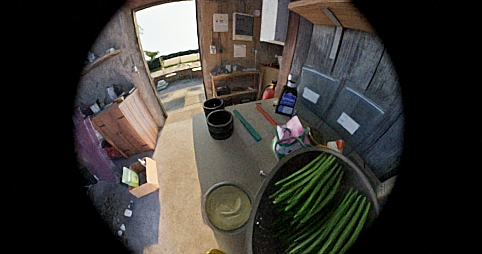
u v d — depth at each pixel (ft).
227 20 2.846
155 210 2.048
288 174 0.534
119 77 2.418
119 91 2.478
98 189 1.512
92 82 1.532
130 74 2.673
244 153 0.894
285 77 1.821
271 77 4.648
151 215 1.870
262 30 1.494
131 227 1.250
